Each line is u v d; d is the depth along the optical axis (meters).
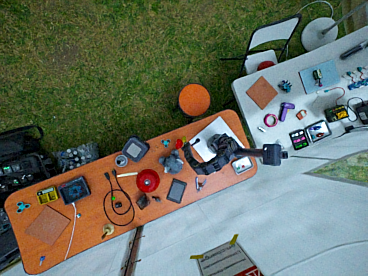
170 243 1.124
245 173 1.591
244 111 1.600
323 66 1.673
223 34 2.350
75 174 1.449
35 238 1.414
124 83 2.226
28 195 1.413
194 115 1.845
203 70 2.329
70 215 1.439
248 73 1.915
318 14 2.494
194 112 1.842
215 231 1.063
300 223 0.862
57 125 2.136
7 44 2.112
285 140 1.634
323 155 1.551
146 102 2.248
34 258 1.413
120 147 2.207
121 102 2.218
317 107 1.671
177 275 0.835
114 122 2.197
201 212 1.373
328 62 1.677
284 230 0.858
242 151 1.245
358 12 2.443
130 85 2.217
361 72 1.705
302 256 0.700
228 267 0.754
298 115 1.636
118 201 1.478
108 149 2.193
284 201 1.098
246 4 2.402
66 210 1.437
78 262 1.363
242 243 0.881
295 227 0.849
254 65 1.923
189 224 1.263
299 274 0.645
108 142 2.182
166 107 2.272
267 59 1.939
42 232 1.410
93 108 2.183
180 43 2.294
